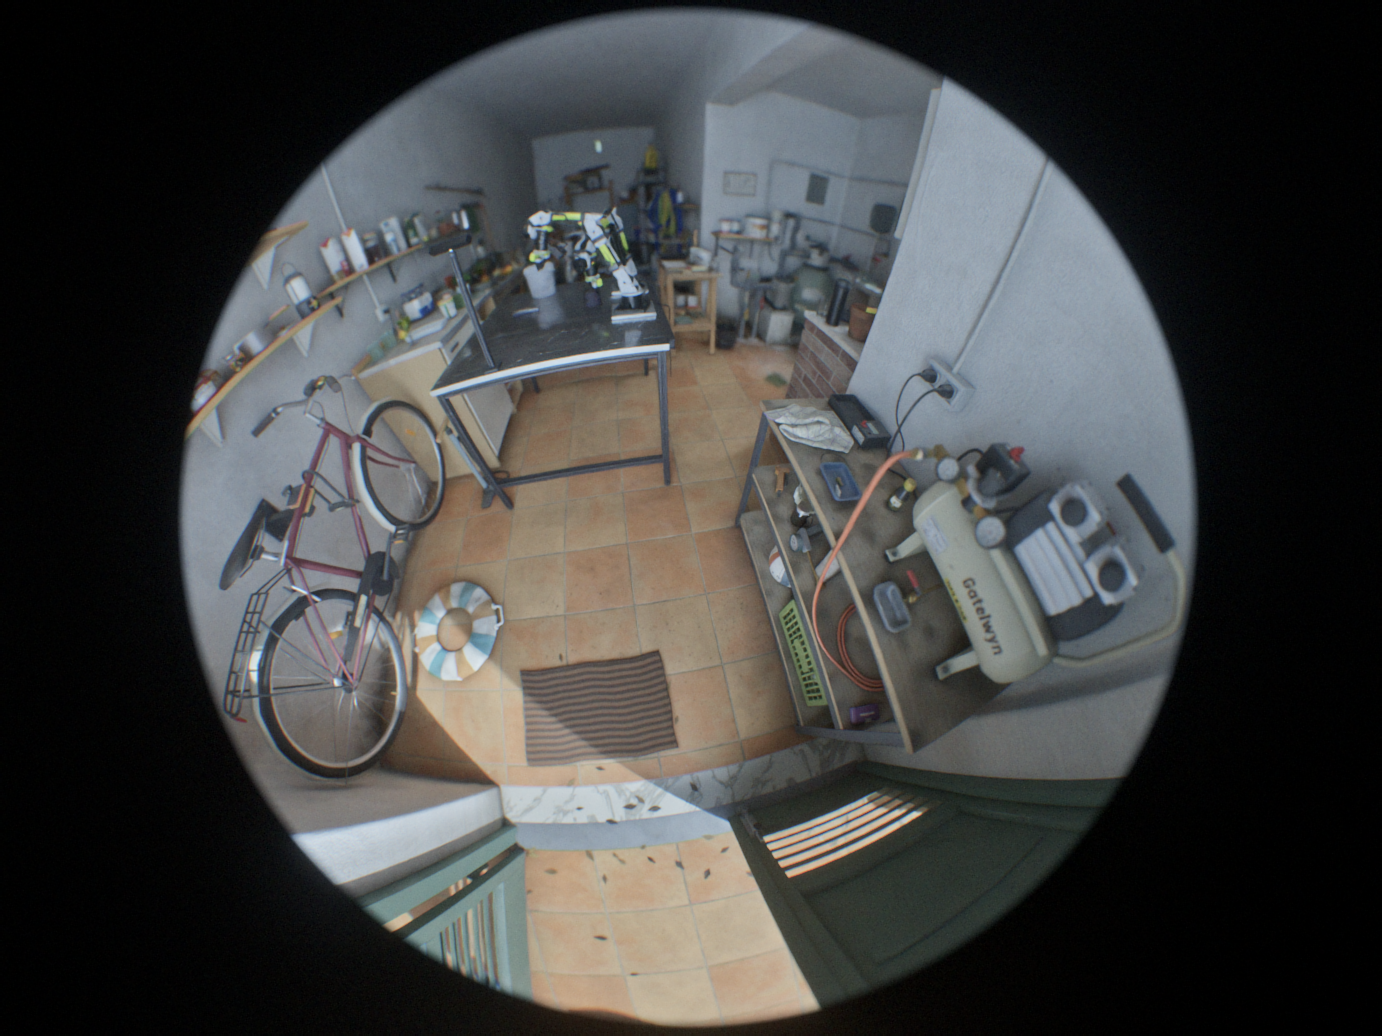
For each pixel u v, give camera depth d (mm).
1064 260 215
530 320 1252
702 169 1778
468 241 569
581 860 709
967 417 576
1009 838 218
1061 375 313
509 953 338
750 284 2358
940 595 594
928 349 639
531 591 1344
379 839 286
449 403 1010
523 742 962
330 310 740
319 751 510
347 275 719
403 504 1421
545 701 1065
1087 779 173
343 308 818
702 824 821
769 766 953
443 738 913
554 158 3207
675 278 2071
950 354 574
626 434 1955
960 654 473
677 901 630
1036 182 175
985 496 385
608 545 1500
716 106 1259
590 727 1022
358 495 1060
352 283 826
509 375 986
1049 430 370
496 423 1744
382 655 1042
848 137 1431
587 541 1507
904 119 931
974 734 476
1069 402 312
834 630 867
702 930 552
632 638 1247
